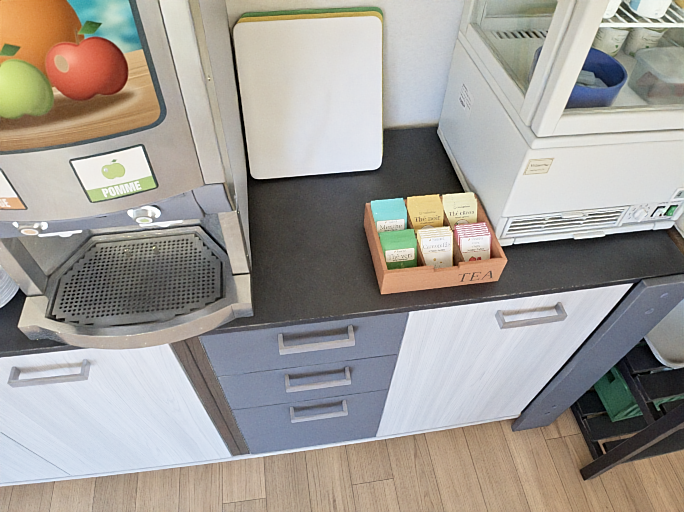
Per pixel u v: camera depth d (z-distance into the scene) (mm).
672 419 1073
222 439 1278
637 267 925
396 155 1128
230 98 797
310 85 973
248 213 996
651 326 1056
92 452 1214
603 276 909
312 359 969
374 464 1496
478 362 1114
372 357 1006
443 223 932
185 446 1270
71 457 1224
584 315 1008
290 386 987
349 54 955
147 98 484
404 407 1277
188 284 824
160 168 554
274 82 959
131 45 439
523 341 1061
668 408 1142
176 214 665
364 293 873
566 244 960
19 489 1409
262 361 944
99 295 805
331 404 1179
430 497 1435
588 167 797
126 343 773
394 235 873
